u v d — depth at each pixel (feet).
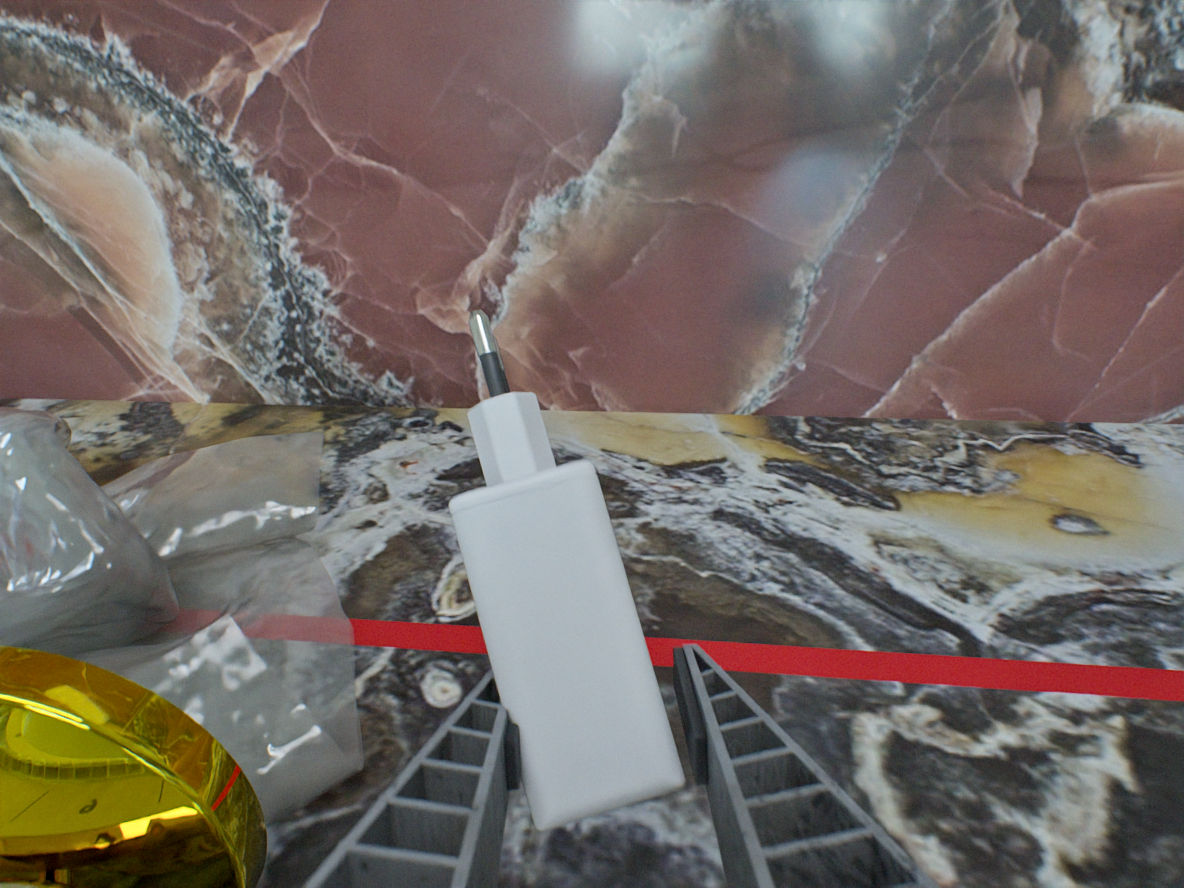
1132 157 1.190
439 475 1.345
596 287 1.434
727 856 0.335
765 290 1.383
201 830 0.507
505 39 1.261
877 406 1.451
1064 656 0.873
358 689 0.885
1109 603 0.951
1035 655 0.877
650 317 1.444
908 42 1.169
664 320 1.442
